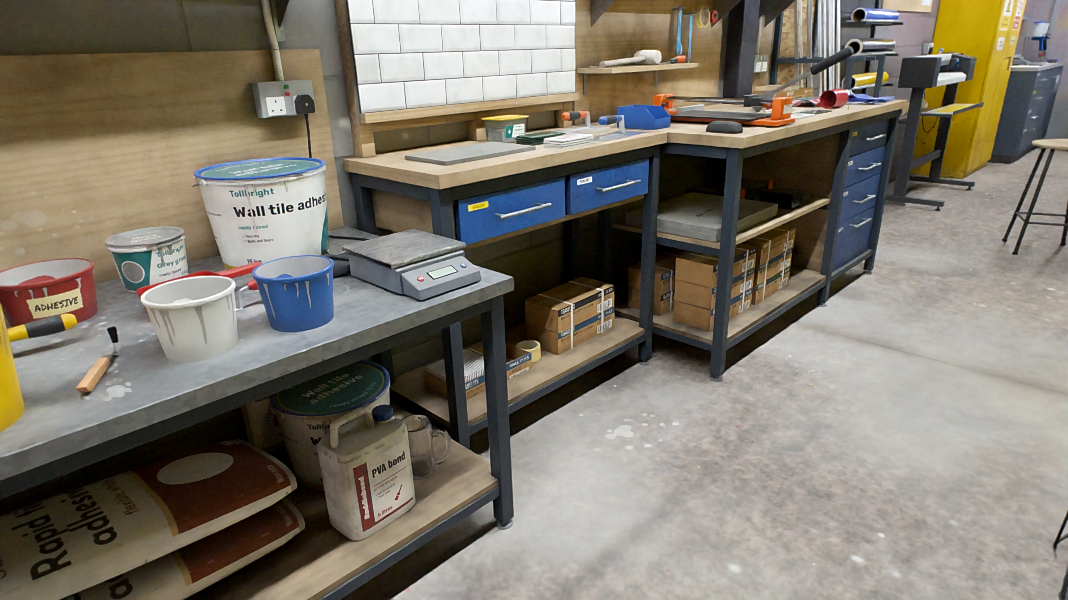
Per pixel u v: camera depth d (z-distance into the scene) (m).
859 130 2.893
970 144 5.589
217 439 1.805
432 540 1.662
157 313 1.048
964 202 4.900
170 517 1.218
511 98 2.195
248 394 1.088
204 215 1.628
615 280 3.010
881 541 1.612
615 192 2.131
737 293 2.538
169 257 1.422
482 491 1.601
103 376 1.047
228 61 1.584
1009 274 3.391
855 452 1.964
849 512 1.714
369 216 1.917
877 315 2.936
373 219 1.929
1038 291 3.154
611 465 1.938
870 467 1.892
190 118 1.553
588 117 2.291
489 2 2.031
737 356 2.592
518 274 2.527
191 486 1.308
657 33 2.774
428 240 1.478
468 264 1.423
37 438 0.878
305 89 1.695
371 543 1.433
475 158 1.763
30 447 0.859
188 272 1.503
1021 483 1.805
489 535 1.673
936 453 1.947
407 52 1.868
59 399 0.979
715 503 1.764
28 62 1.315
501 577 1.538
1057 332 2.713
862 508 1.728
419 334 1.324
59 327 1.137
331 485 1.417
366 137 1.859
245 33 1.607
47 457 0.876
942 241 3.976
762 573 1.526
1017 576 1.495
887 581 1.492
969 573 1.507
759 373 2.452
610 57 2.592
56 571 1.090
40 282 1.193
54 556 1.110
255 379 1.065
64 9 1.345
